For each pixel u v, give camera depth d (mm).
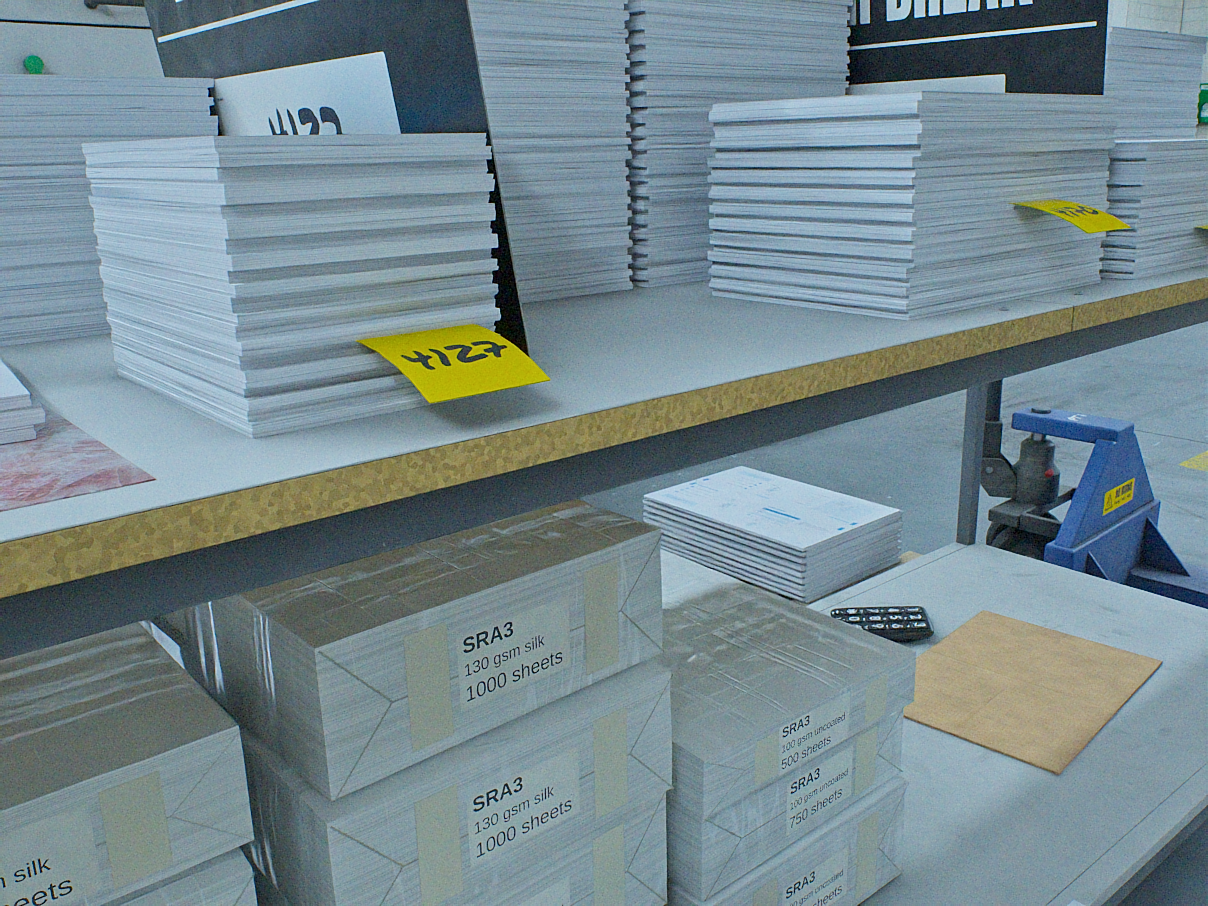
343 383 541
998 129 832
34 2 2165
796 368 653
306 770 744
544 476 559
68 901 644
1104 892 1191
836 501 2308
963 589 1992
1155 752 1454
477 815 792
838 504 2289
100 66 2264
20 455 491
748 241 910
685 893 1015
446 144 557
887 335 747
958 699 1595
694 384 609
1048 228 908
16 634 407
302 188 505
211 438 516
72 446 504
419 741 763
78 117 787
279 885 815
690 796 967
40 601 410
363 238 535
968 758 1450
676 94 1001
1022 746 1469
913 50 1100
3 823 613
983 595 1964
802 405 686
